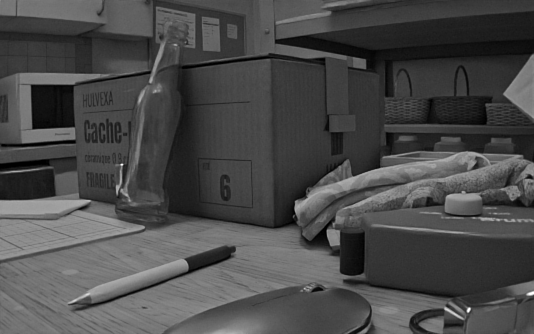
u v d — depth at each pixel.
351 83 0.541
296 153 0.458
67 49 2.212
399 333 0.214
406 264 0.264
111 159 0.576
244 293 0.274
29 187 1.501
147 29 2.402
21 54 2.030
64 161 1.659
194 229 0.440
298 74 0.454
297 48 3.035
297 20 0.847
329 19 0.804
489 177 0.318
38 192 1.527
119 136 0.562
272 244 0.382
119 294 0.267
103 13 2.002
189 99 0.483
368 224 0.282
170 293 0.275
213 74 0.461
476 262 0.242
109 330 0.222
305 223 0.374
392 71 2.630
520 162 0.314
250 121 0.439
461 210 0.282
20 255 0.341
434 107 2.261
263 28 0.895
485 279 0.240
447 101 2.156
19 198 1.474
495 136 2.305
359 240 0.279
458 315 0.147
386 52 1.207
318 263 0.328
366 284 0.282
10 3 1.668
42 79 1.660
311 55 2.973
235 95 0.447
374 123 0.595
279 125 0.433
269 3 0.879
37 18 1.781
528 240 0.231
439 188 0.331
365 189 0.369
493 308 0.146
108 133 0.575
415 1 0.702
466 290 0.246
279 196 0.439
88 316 0.239
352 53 1.153
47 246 0.369
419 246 0.259
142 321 0.234
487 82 2.300
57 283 0.289
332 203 0.372
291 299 0.210
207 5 2.908
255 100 0.433
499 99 2.270
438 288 0.255
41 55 2.109
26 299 0.259
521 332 0.150
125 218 0.492
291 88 0.445
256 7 3.214
